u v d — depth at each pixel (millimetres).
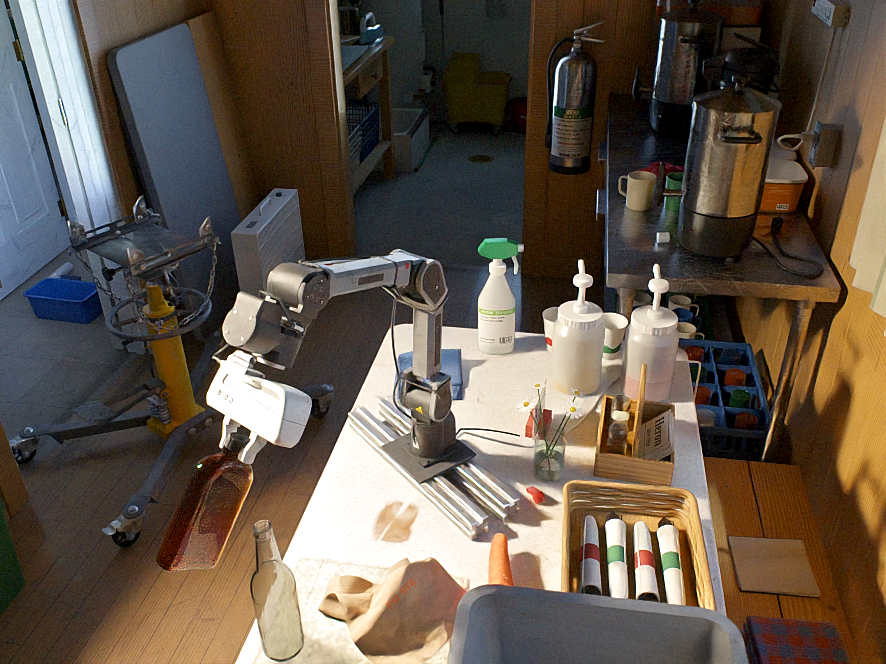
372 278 1243
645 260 2057
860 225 1603
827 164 2134
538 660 1193
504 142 5744
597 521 1480
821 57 2303
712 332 2950
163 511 2579
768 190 2272
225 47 3646
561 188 3709
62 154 2966
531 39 3395
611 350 1934
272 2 3508
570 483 1475
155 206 3121
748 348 2695
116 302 3284
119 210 3054
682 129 2872
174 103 3218
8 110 3786
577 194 3711
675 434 1702
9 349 3440
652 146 2832
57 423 2987
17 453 2768
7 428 2966
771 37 2980
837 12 2099
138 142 2992
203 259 3428
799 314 2008
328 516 1509
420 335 1451
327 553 1429
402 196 4883
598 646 1165
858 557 1725
